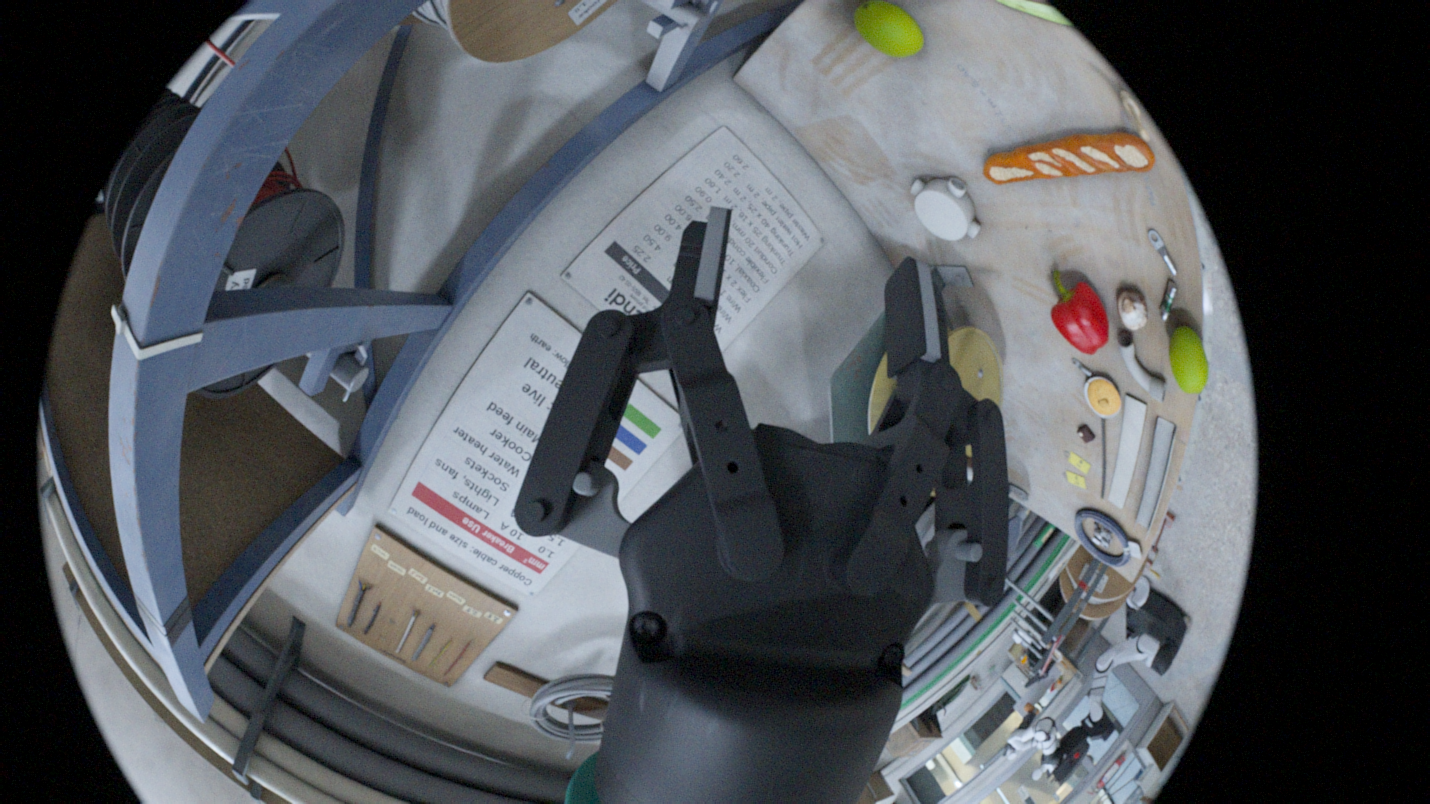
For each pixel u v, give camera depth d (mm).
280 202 136
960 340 367
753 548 72
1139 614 659
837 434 516
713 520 82
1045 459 493
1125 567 316
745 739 52
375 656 660
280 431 380
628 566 83
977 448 78
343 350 223
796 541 80
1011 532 587
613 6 285
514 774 816
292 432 401
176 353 55
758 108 402
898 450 78
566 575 654
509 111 354
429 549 586
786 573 79
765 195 463
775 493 82
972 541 78
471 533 584
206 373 81
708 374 85
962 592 79
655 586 81
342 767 486
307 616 589
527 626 687
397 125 318
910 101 216
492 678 713
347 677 676
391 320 264
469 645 669
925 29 105
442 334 430
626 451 581
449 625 642
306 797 335
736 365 564
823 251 514
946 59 124
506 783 776
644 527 84
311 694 565
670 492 86
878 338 469
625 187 434
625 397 107
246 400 344
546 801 818
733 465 82
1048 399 394
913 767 2257
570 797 75
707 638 77
